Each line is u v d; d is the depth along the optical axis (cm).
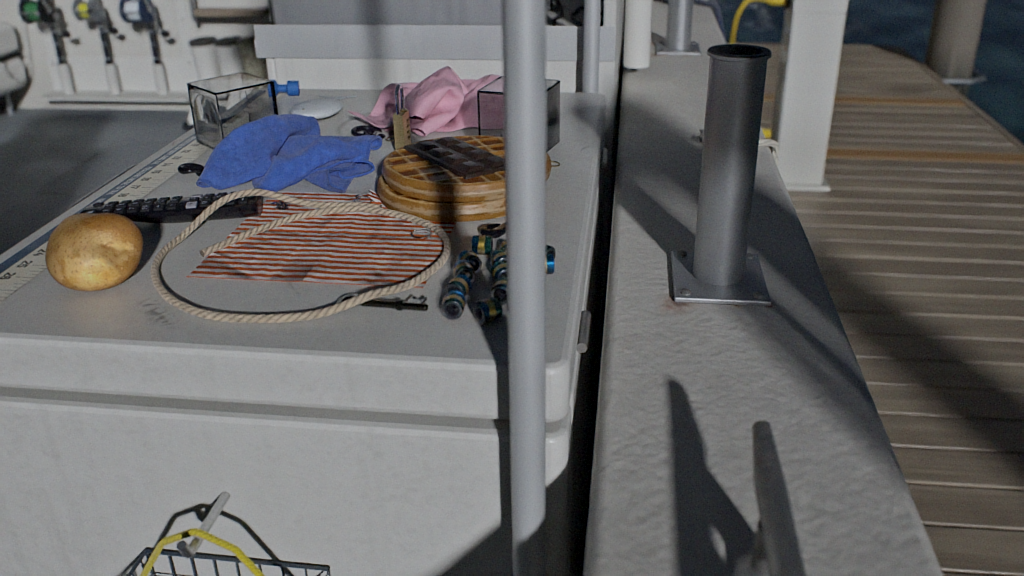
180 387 68.8
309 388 67.2
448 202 87.2
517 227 54.0
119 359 68.3
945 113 474.8
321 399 67.5
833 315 82.4
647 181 115.1
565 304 72.2
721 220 83.8
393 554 73.7
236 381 67.8
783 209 105.8
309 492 71.9
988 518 192.2
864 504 58.9
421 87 116.9
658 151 126.0
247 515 73.9
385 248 82.3
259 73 416.1
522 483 62.7
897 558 54.3
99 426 71.7
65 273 72.7
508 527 70.8
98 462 73.5
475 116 116.1
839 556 54.6
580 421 89.3
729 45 80.9
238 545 75.7
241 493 72.9
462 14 137.4
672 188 112.7
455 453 68.1
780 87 364.2
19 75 437.2
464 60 139.0
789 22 351.5
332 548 74.3
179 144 112.6
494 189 86.4
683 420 67.8
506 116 51.5
